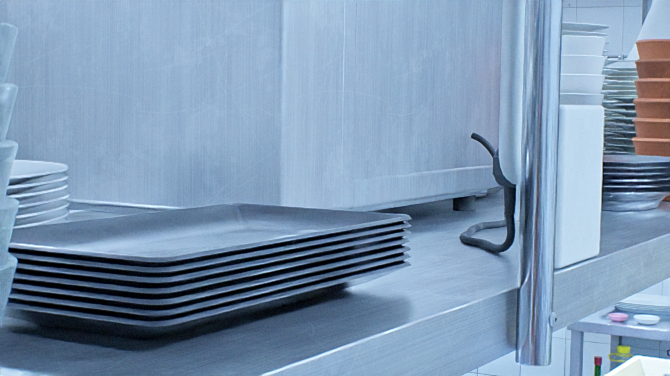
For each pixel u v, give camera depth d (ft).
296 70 3.233
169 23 3.353
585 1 16.818
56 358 1.904
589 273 3.191
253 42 3.219
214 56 3.284
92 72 3.499
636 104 5.288
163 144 3.386
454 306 2.450
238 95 3.252
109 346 2.001
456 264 3.077
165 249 2.352
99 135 3.499
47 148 3.601
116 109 3.463
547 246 2.664
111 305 1.973
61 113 3.567
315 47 3.312
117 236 2.448
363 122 3.589
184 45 3.332
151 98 3.399
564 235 3.018
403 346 2.237
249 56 3.228
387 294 2.585
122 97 3.450
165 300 1.910
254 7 3.212
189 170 3.347
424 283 2.749
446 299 2.534
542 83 2.634
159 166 3.398
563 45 5.729
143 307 1.929
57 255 2.008
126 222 2.530
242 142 3.254
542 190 2.651
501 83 2.772
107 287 1.939
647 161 5.062
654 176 4.629
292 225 2.756
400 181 3.809
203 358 1.923
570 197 3.043
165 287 1.949
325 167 3.394
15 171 3.066
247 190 3.255
